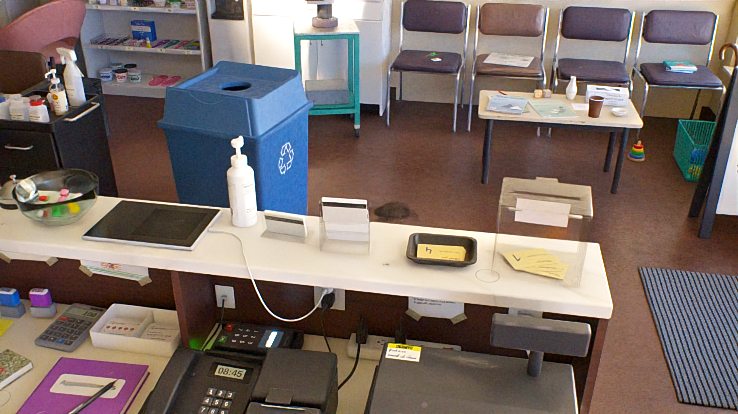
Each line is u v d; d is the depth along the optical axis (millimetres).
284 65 4926
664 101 4938
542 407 1100
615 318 2853
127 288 1600
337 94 4525
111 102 5228
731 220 3609
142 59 5533
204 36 5050
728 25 4620
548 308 1203
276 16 4775
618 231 3501
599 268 1282
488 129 3822
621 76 4375
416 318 1483
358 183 3987
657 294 2996
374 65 4801
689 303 2943
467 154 4371
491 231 3495
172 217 1432
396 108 5135
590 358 1250
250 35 4941
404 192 3886
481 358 1205
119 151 4391
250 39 4949
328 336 1555
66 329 1549
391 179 4037
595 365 1254
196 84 3000
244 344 1457
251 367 1355
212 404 1296
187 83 2970
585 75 4408
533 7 4675
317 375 1244
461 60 4864
